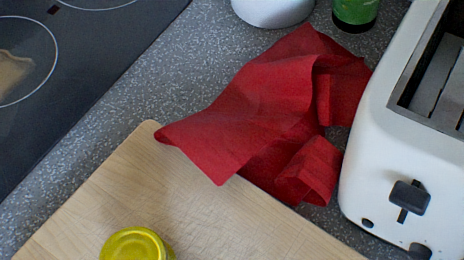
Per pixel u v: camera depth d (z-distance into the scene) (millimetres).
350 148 629
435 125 579
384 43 875
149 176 731
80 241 686
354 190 658
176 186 724
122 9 893
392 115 586
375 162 597
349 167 645
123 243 579
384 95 598
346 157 651
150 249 576
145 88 826
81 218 701
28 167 752
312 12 904
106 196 716
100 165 762
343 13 850
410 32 642
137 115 802
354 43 874
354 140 613
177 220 701
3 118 789
